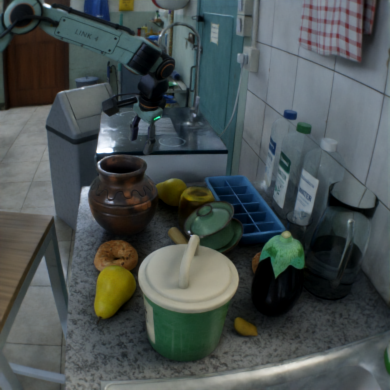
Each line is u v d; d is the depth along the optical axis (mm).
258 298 575
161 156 1013
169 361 516
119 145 1024
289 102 1044
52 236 841
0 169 2933
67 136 1901
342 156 789
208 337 495
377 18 581
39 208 2432
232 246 714
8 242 738
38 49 4316
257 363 516
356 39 583
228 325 588
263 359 522
